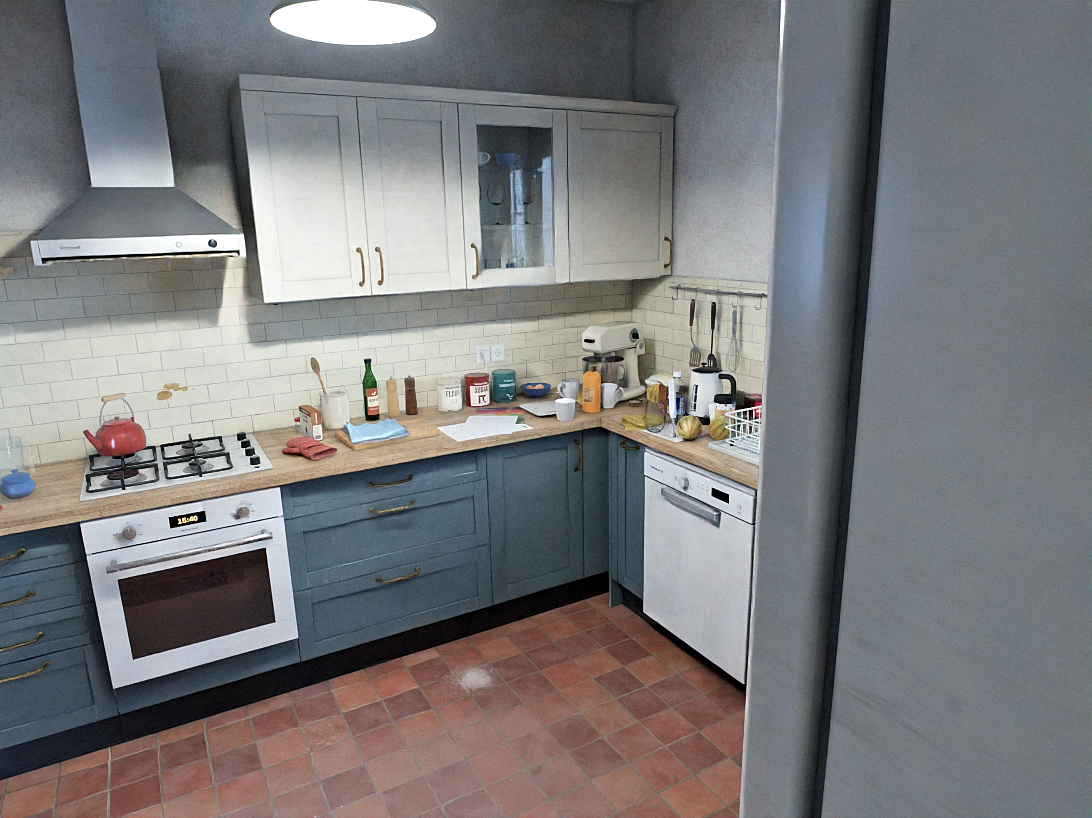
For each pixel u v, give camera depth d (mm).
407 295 3199
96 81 2305
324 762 2387
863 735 360
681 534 2763
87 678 2342
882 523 333
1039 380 265
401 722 2576
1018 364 271
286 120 2529
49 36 2404
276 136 2523
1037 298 262
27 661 2238
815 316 350
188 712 2586
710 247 3249
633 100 3575
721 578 2594
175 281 2735
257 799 2233
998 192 268
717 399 2762
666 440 2751
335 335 3077
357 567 2729
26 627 2218
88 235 2192
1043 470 268
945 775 322
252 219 2576
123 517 2256
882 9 310
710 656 2712
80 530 2240
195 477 2437
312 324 3021
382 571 2783
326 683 2809
